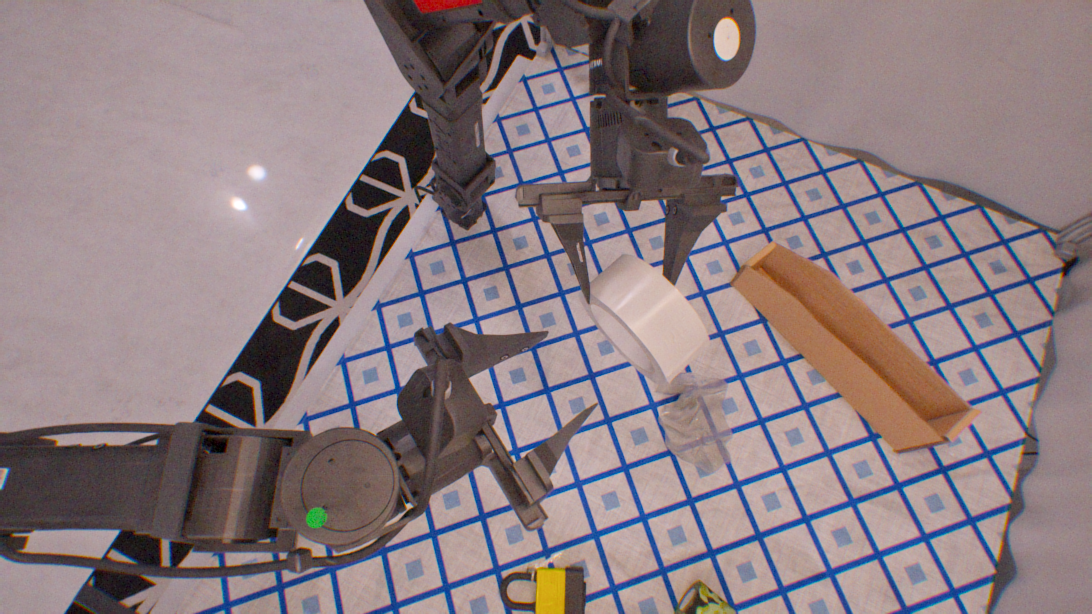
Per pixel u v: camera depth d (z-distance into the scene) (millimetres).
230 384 1782
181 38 2262
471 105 665
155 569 361
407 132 2094
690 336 462
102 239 1963
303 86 2175
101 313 1871
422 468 391
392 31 542
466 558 772
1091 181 832
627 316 452
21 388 1789
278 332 1838
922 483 798
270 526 334
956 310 883
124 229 1975
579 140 999
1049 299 887
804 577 759
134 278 1912
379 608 753
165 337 1840
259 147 2083
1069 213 890
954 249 918
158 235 1966
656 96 403
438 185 847
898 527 779
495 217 949
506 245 931
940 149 899
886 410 768
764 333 874
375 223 1967
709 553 770
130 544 1628
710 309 889
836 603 748
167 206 2004
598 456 815
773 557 768
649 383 850
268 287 1894
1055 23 683
